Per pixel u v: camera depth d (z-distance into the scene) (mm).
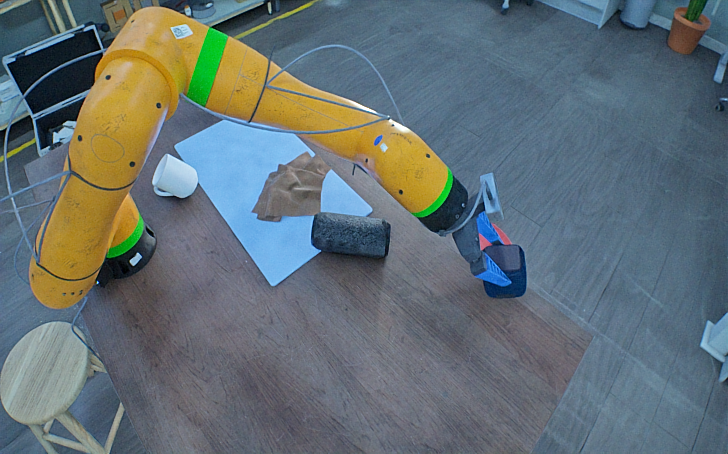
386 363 815
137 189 1146
